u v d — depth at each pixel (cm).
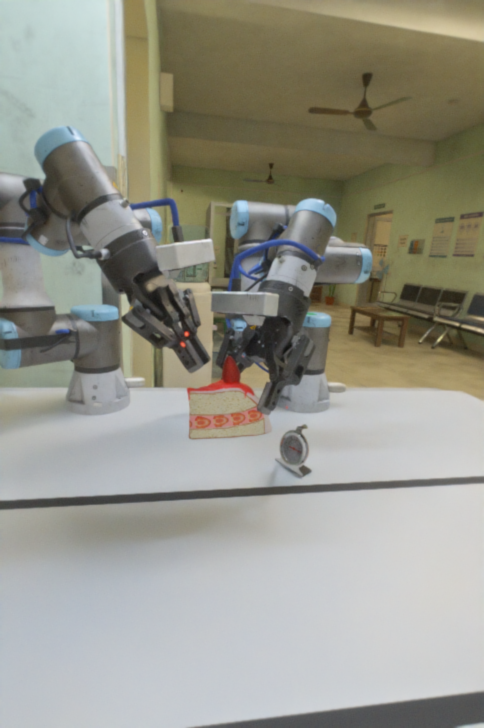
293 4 254.0
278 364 47.2
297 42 354.6
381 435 73.7
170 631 33.5
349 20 263.5
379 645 33.3
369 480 58.3
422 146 613.2
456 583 40.2
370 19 263.6
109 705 27.8
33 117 82.5
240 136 567.4
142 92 186.2
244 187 926.7
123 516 47.5
